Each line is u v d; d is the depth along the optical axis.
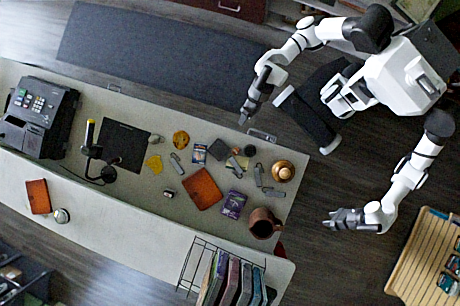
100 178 1.307
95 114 1.389
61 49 2.301
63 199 1.222
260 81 1.004
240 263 1.169
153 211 1.404
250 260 1.164
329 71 1.964
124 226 1.202
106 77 2.288
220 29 2.173
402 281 1.982
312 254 2.260
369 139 2.140
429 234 1.878
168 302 2.417
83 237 1.229
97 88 1.377
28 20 2.316
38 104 1.255
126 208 1.194
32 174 1.229
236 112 2.213
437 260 1.679
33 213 1.227
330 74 1.965
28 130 1.208
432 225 1.880
